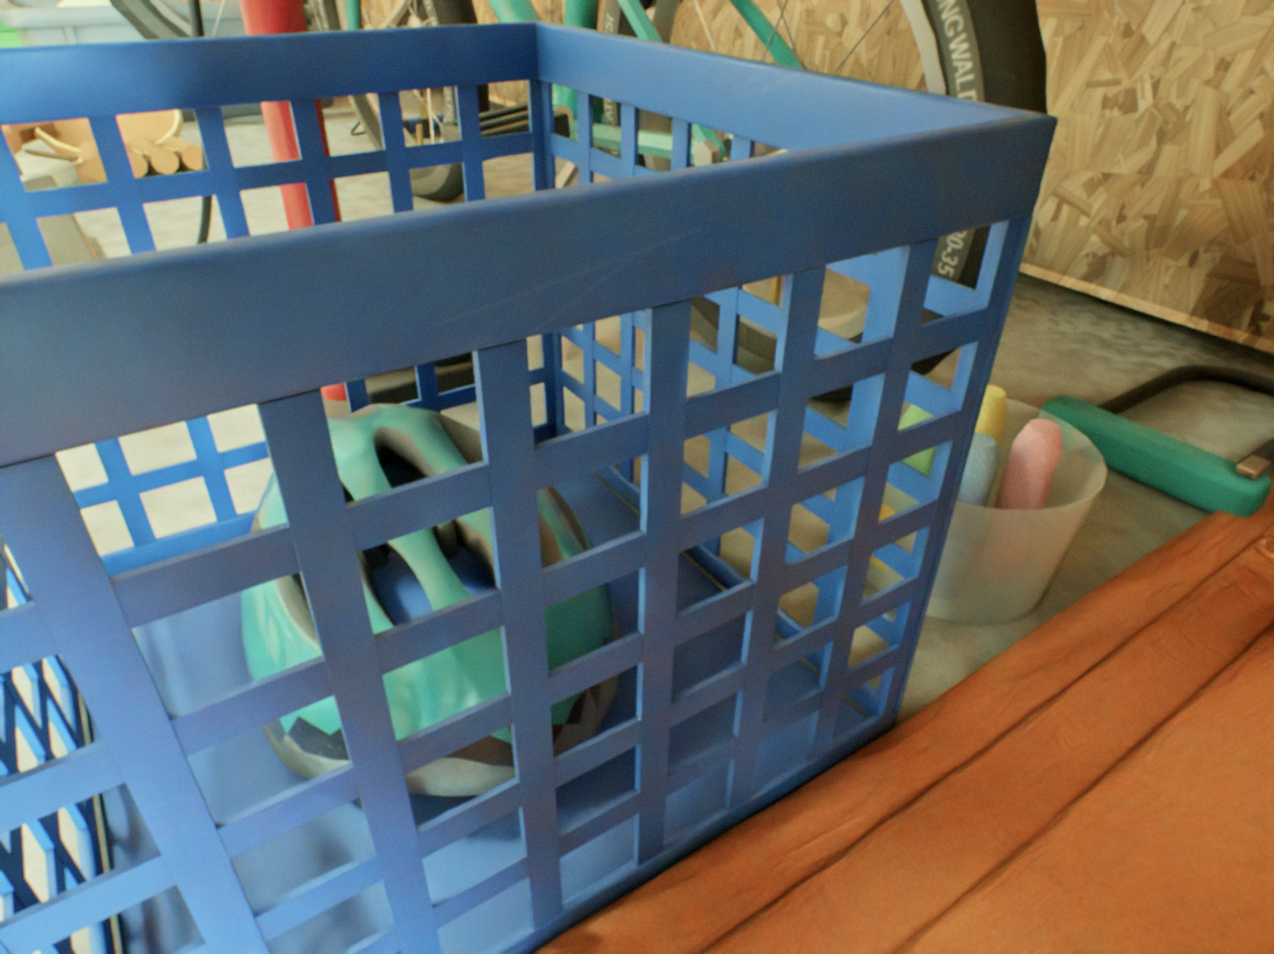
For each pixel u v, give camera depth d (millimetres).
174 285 142
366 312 162
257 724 196
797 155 207
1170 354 775
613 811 301
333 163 454
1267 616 459
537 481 208
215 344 150
